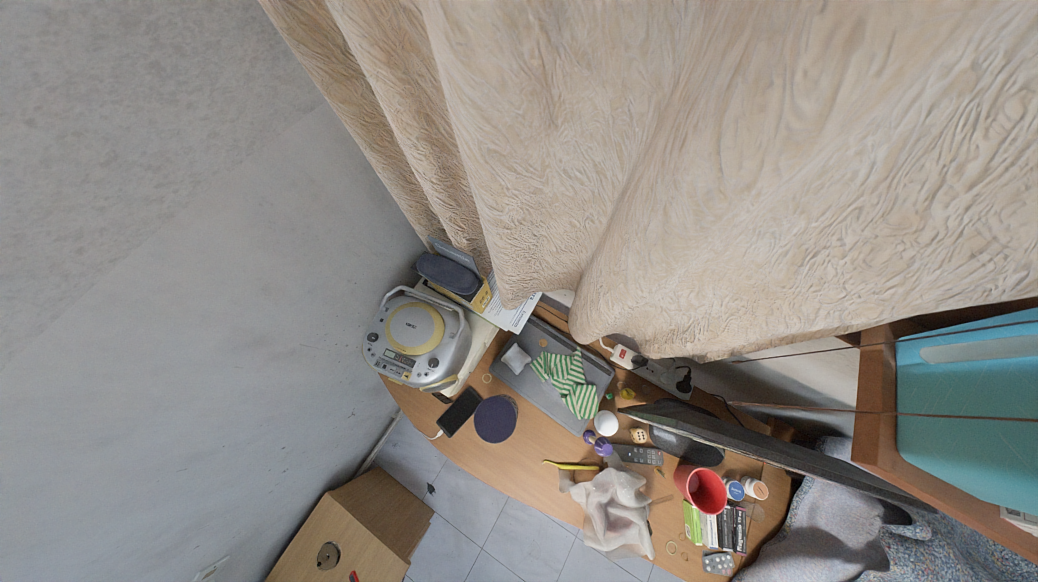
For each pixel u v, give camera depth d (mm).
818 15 88
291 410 692
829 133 112
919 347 257
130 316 332
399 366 582
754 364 607
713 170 153
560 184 332
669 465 724
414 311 606
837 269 203
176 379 416
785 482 701
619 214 287
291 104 381
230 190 368
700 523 657
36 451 297
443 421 766
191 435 480
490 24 140
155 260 330
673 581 1163
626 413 663
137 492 432
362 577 880
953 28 71
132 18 226
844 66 90
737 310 321
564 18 169
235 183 369
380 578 879
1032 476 159
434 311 615
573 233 445
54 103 211
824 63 93
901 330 290
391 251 745
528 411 783
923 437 224
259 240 435
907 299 185
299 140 415
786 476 707
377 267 727
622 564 1192
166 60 259
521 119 206
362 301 739
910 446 230
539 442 751
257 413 597
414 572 1187
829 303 227
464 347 626
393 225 702
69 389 305
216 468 562
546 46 168
